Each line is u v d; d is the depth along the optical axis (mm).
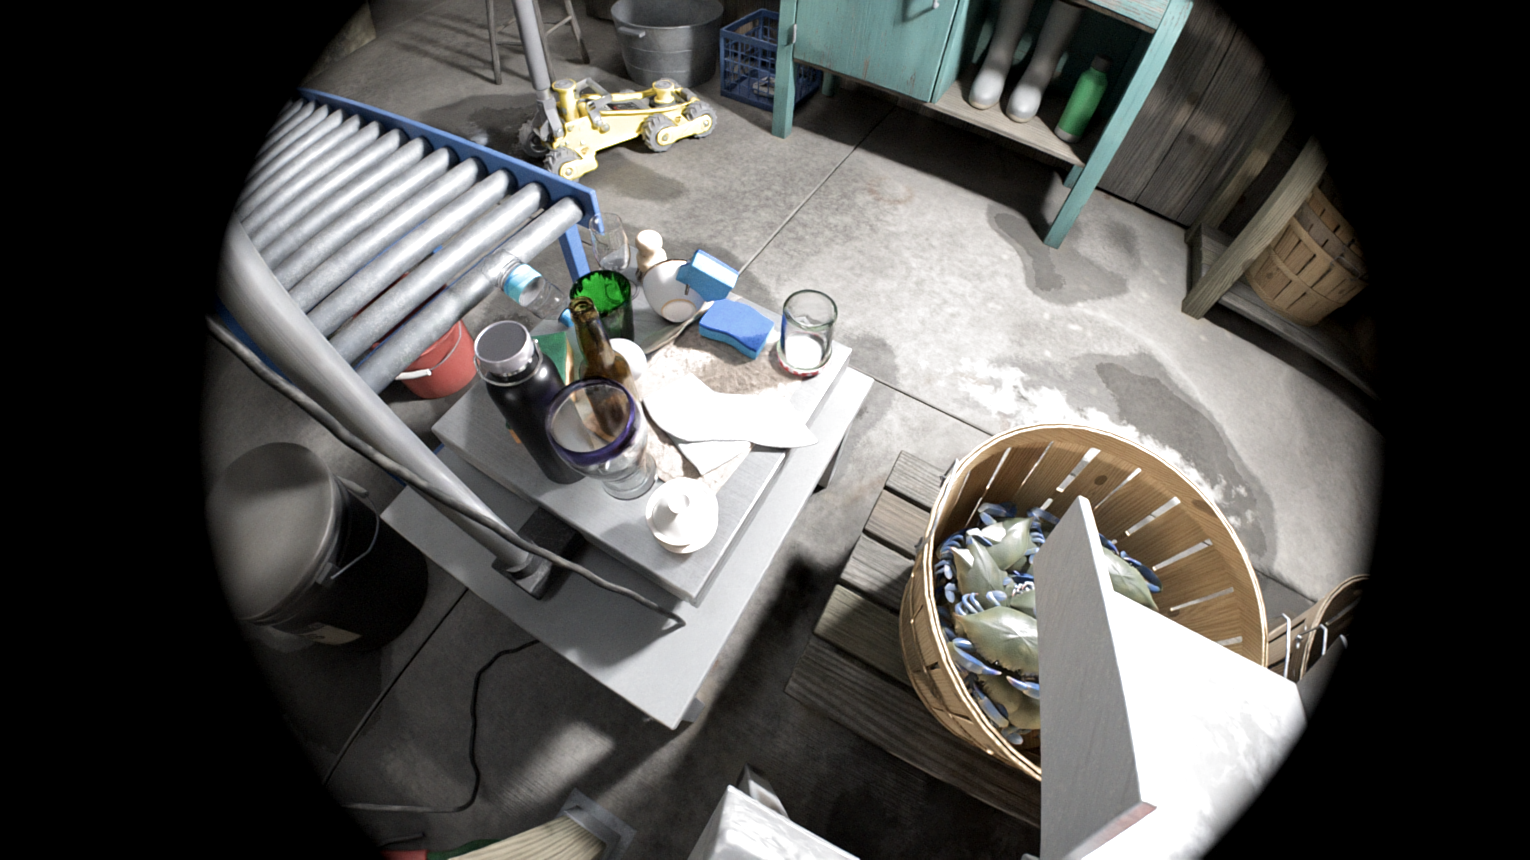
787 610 1086
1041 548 435
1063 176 2098
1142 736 209
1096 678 260
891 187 1916
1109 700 238
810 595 1107
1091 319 1641
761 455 709
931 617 538
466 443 679
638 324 812
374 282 793
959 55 1653
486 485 756
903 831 886
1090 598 311
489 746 895
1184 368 1570
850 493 1241
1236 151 1666
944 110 1667
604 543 628
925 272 1680
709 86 2223
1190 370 1569
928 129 2181
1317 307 1492
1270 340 1700
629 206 1730
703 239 1670
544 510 683
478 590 676
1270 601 1170
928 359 1485
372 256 849
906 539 898
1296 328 1581
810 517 1200
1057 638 326
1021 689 597
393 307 763
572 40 2419
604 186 1779
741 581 718
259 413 1198
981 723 486
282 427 1186
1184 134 1731
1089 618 300
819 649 791
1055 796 236
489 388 502
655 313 827
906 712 752
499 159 945
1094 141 1664
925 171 1997
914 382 1436
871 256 1697
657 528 592
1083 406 1446
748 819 162
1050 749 265
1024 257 1772
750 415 732
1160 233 1961
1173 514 689
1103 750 221
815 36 1659
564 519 641
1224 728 317
